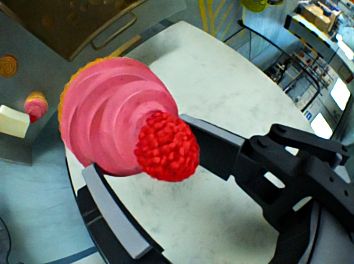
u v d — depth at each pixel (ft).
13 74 0.454
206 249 0.740
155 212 0.929
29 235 0.501
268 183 0.169
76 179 1.243
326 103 9.048
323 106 9.156
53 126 1.666
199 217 0.836
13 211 0.492
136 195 1.009
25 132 0.766
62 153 1.592
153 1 0.712
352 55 7.343
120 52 2.191
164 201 0.938
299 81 10.656
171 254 0.787
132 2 0.647
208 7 3.177
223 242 0.726
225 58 1.145
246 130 0.919
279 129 0.171
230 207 0.799
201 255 0.731
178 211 0.888
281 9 4.079
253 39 5.544
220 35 4.472
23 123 0.703
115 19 0.662
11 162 0.683
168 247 0.813
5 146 0.655
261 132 0.881
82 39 0.678
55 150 1.489
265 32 5.410
